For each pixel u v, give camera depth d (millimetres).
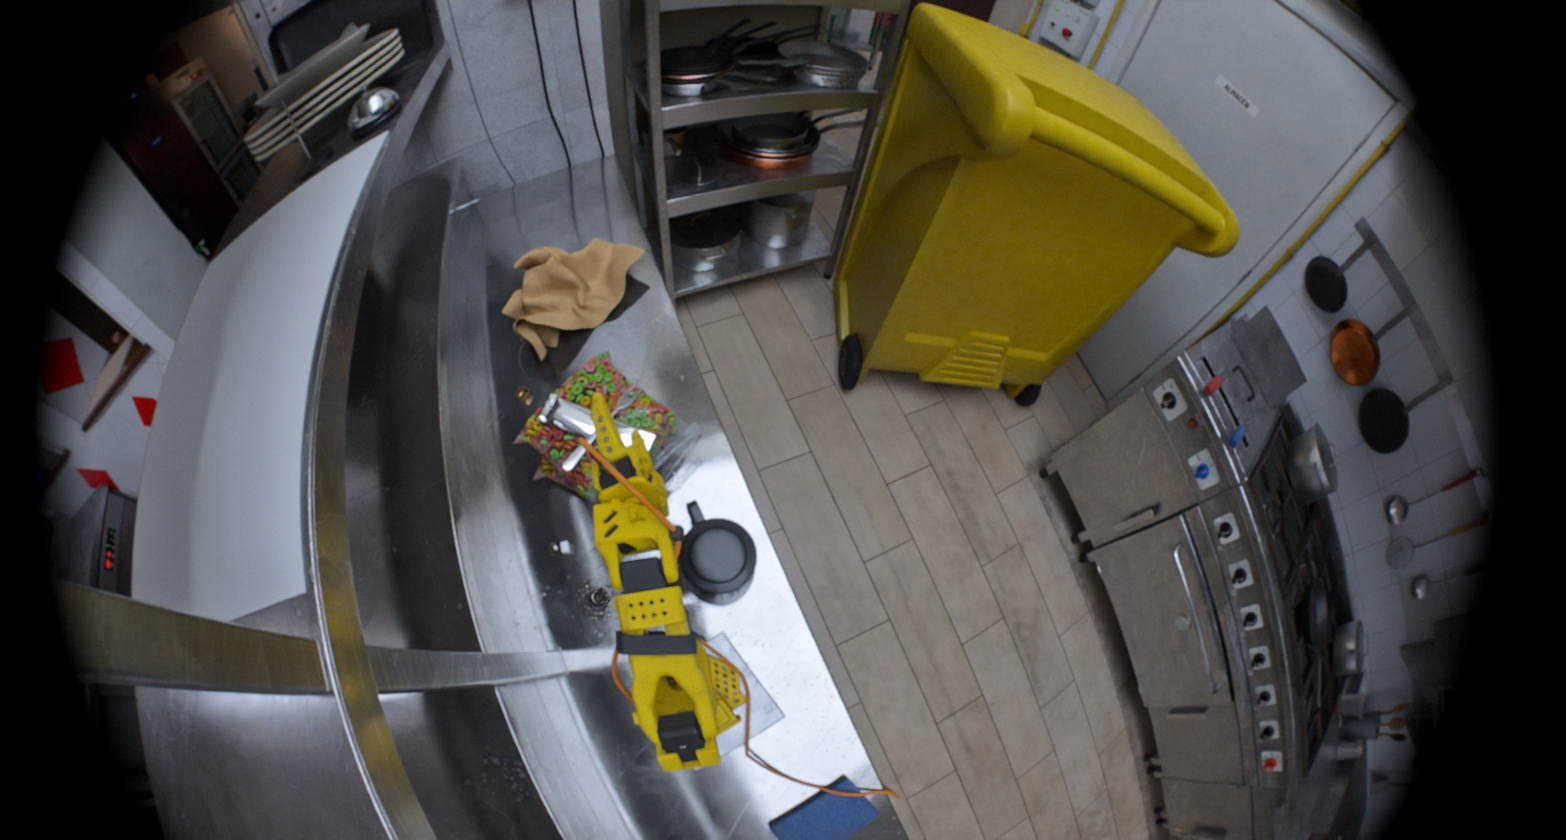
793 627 593
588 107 861
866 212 1472
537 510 620
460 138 751
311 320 216
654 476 419
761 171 1386
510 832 333
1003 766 1235
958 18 735
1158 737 1084
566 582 585
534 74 709
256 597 137
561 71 736
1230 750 706
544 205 874
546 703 513
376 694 167
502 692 416
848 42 2982
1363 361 480
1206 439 865
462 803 336
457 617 434
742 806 484
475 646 425
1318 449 646
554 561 595
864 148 1352
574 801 426
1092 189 798
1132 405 1118
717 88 1022
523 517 613
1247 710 667
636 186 1612
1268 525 691
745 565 507
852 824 467
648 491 394
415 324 584
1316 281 607
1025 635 1444
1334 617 617
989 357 1469
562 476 608
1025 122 570
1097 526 1383
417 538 463
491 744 380
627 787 479
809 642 587
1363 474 550
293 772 101
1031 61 663
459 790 343
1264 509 707
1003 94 550
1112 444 1239
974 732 1293
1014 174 821
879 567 1515
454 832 314
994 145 636
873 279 1463
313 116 296
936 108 834
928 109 879
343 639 160
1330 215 469
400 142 353
